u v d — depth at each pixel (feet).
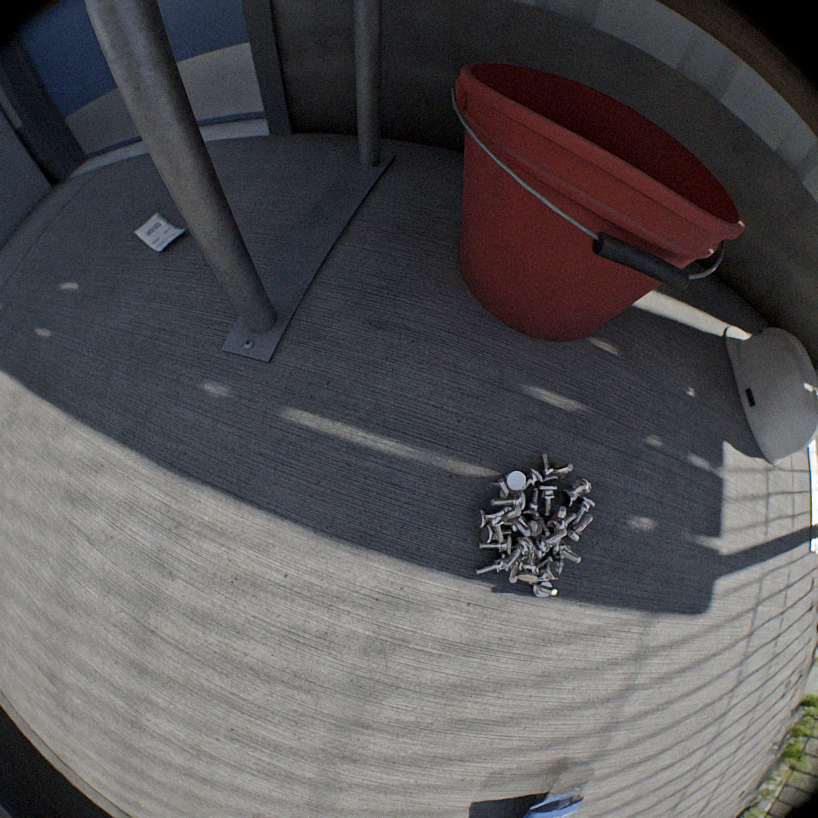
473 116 0.595
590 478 1.070
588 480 0.984
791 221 0.687
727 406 1.192
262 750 0.765
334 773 0.751
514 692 0.857
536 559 0.946
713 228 0.403
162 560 0.948
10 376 1.143
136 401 1.109
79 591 0.875
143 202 1.527
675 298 1.376
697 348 1.282
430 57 1.030
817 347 1.171
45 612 0.818
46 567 0.882
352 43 0.995
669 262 0.598
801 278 0.915
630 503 1.045
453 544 1.003
